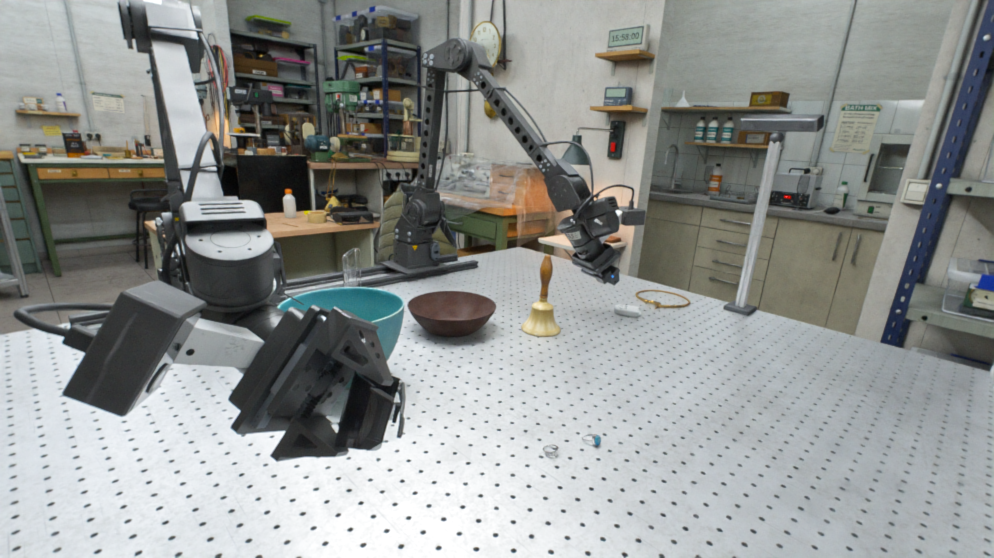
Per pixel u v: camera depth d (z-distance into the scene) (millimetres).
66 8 3865
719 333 1029
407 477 545
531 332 960
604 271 1012
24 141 3899
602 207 938
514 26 2569
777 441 655
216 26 4080
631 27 2029
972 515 538
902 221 1586
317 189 3682
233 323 371
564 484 549
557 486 545
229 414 643
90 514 470
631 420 684
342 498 509
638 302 1201
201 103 4368
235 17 4705
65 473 521
